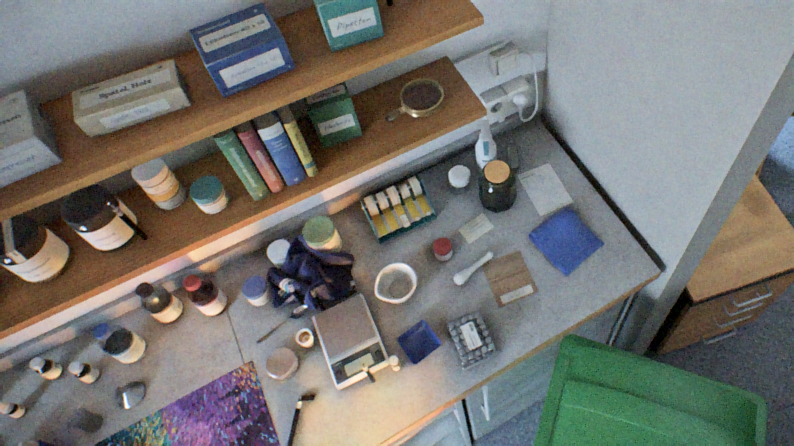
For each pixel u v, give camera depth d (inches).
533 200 65.89
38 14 35.90
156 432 52.23
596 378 58.25
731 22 39.00
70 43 38.11
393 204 63.36
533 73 67.23
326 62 41.85
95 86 38.05
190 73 41.34
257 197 47.65
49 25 36.68
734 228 76.81
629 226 65.51
